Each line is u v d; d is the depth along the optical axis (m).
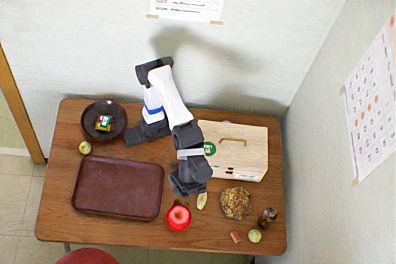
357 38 1.272
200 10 1.426
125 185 1.682
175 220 1.566
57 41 1.580
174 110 1.353
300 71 1.680
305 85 1.691
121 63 1.675
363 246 1.137
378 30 1.152
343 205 1.274
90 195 1.651
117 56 1.640
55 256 2.226
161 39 1.553
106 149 1.747
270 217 1.581
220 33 1.518
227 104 1.888
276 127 1.869
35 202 2.338
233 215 1.658
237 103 1.879
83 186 1.664
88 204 1.635
